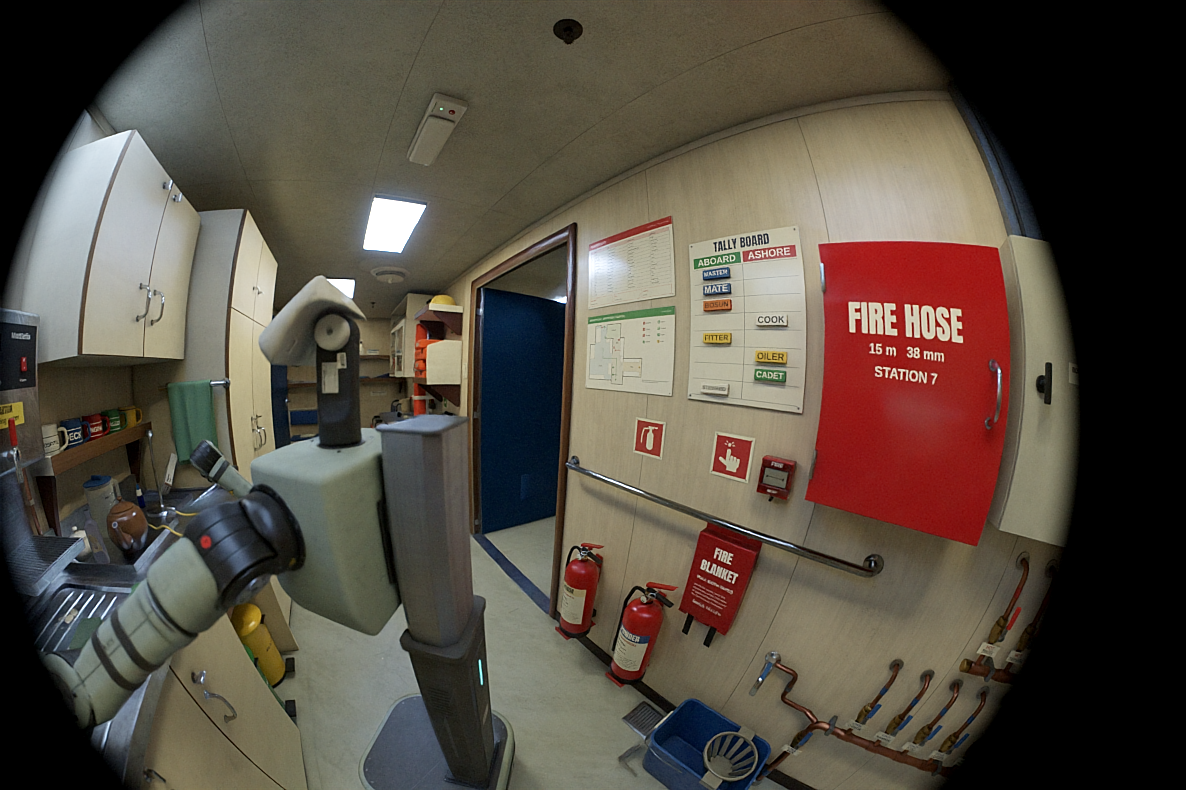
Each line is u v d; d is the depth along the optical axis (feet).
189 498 2.234
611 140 2.591
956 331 0.631
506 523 8.648
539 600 5.658
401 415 11.770
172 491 2.283
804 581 1.880
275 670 2.637
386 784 1.409
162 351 1.766
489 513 8.283
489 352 7.596
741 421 2.477
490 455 8.048
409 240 5.516
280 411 9.427
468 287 7.633
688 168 2.476
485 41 1.279
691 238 2.664
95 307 0.664
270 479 0.974
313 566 1.010
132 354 1.249
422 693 1.382
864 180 1.086
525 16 1.032
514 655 4.212
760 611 2.199
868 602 1.334
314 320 1.214
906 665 0.831
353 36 0.939
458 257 6.711
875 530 1.402
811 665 1.623
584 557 3.891
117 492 1.417
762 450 2.310
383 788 1.357
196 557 0.587
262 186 2.559
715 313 2.570
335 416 1.320
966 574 0.613
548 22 1.090
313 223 4.063
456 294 8.411
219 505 0.740
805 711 1.454
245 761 0.756
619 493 3.818
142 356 1.412
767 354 2.155
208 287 2.369
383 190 3.540
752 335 2.288
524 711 3.144
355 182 3.181
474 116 2.261
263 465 0.989
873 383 1.173
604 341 3.867
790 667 1.797
